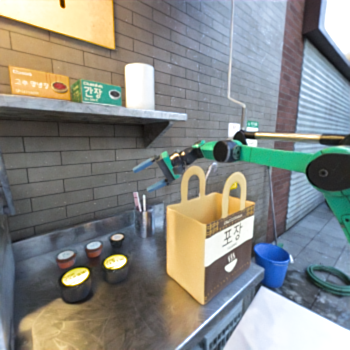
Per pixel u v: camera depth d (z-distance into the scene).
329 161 0.219
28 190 0.728
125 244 0.817
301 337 0.396
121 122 0.911
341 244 2.309
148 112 0.717
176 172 0.445
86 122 0.829
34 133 0.718
